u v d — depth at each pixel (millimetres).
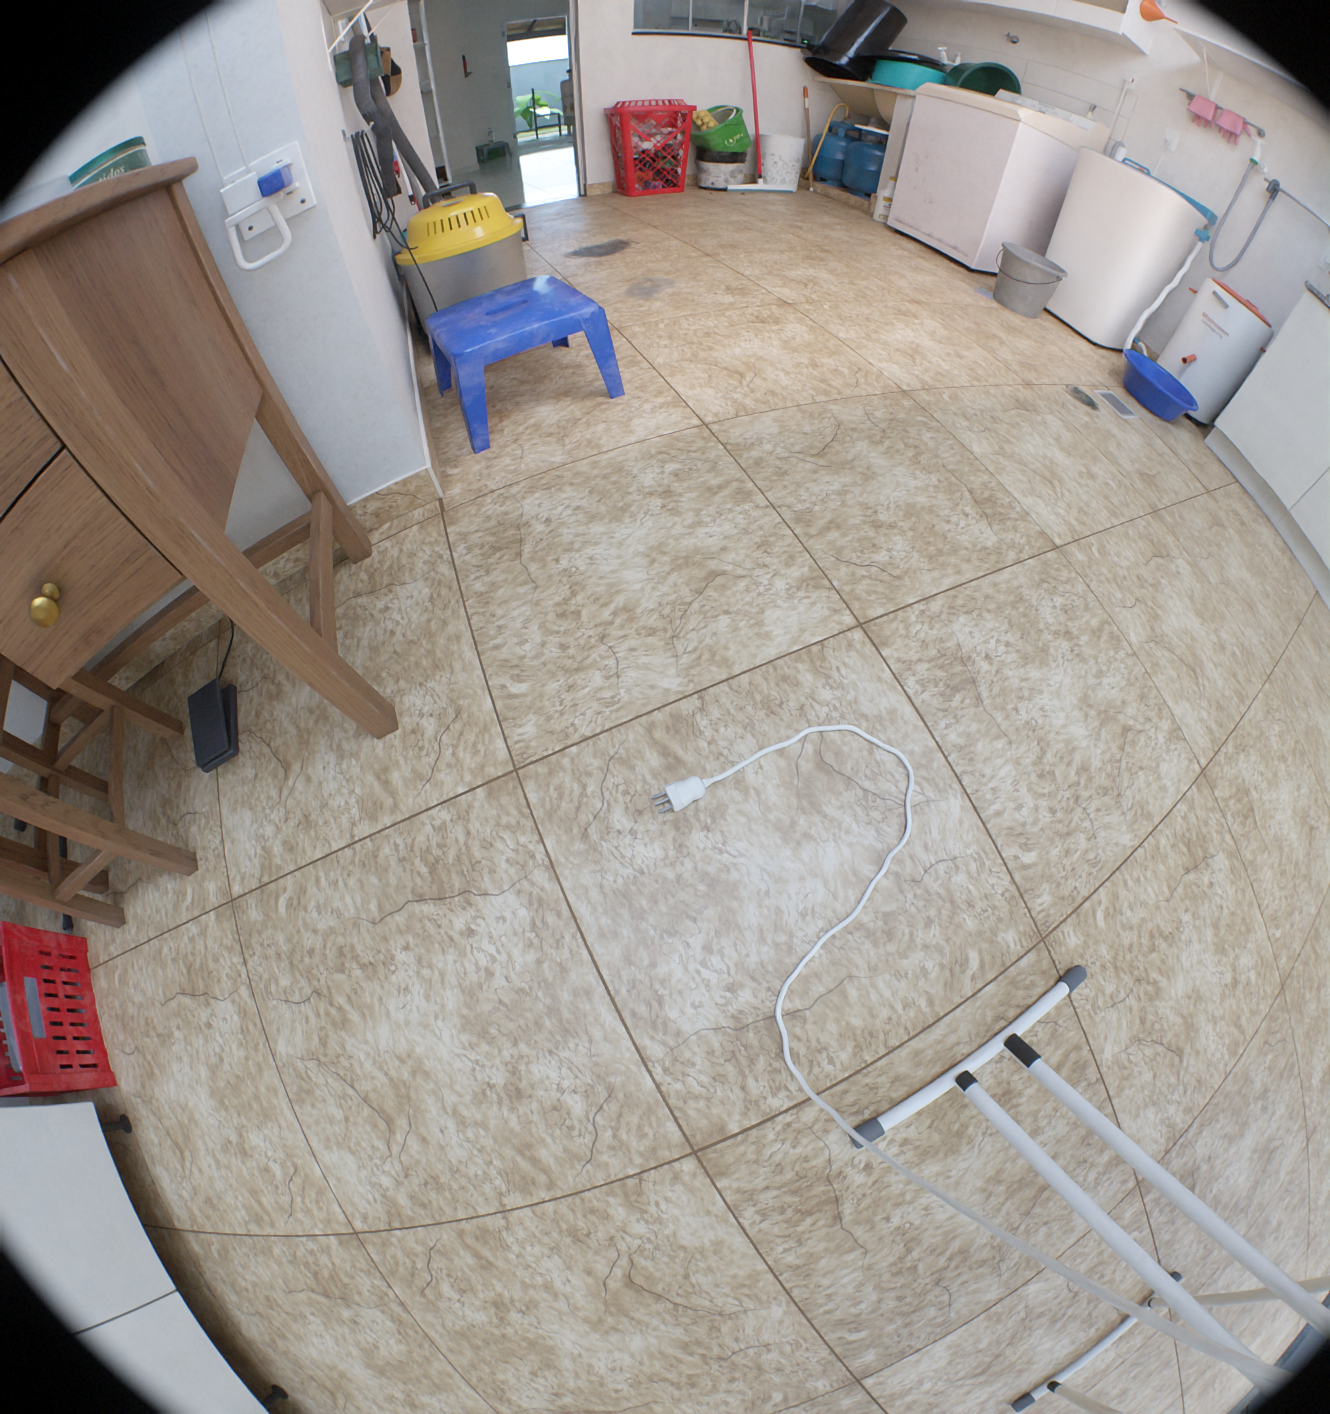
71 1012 353
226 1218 330
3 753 309
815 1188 466
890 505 866
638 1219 444
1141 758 698
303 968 531
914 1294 385
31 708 483
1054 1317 325
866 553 816
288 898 566
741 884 615
